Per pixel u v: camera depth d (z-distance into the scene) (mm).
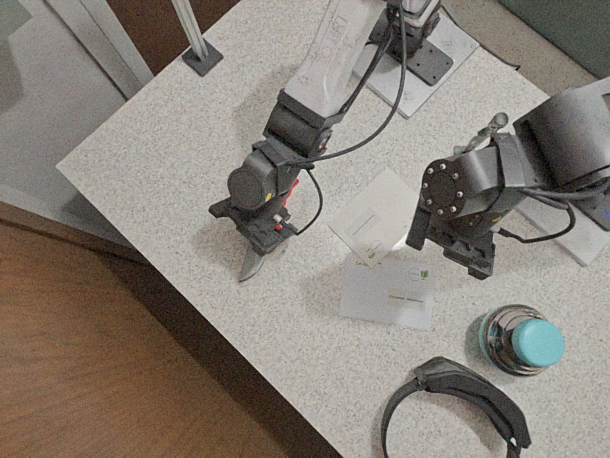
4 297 520
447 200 372
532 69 1675
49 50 762
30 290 588
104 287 845
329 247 737
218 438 691
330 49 453
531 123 358
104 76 904
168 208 751
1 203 745
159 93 797
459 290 723
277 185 522
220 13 1201
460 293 722
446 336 707
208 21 1187
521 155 361
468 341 705
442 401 686
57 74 811
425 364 676
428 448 671
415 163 769
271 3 837
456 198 362
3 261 594
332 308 716
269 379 692
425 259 733
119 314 790
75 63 824
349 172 766
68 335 571
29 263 657
